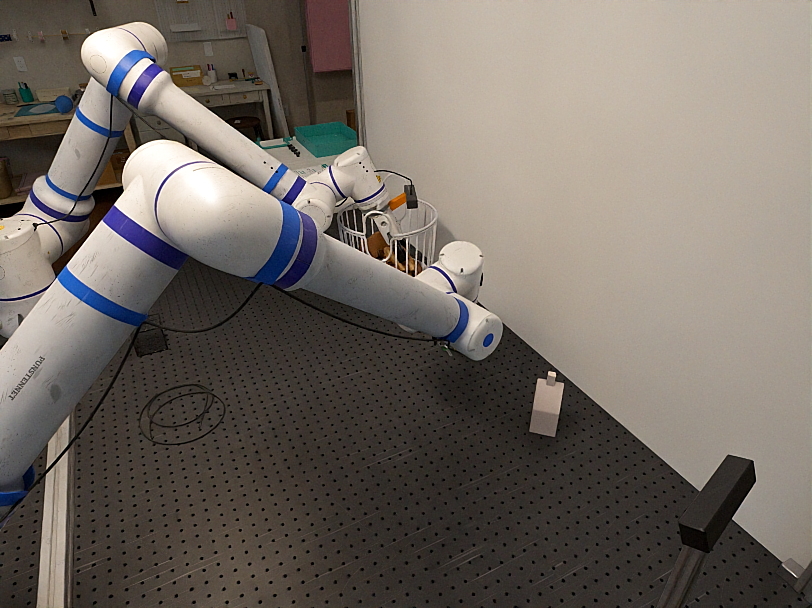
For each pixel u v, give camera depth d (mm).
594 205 1138
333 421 1261
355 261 798
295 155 3181
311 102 5639
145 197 703
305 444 1203
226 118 5355
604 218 1122
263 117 5503
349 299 823
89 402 1330
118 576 952
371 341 1520
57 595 884
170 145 756
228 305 1692
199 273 1868
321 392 1346
